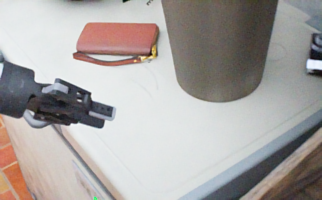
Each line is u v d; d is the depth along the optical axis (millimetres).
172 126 956
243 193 885
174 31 943
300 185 721
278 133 902
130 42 1140
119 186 870
